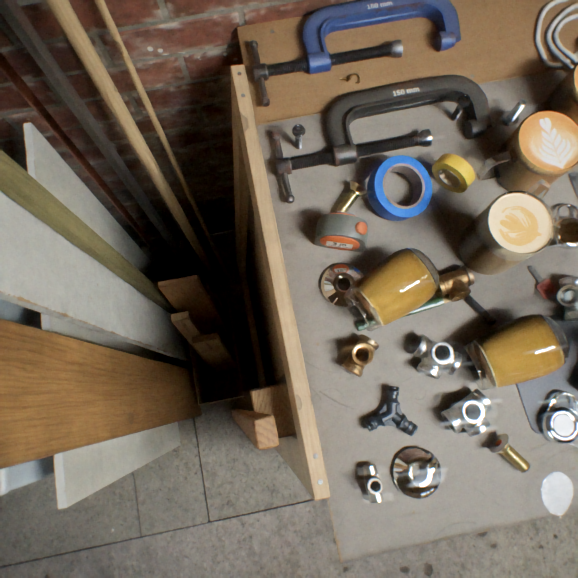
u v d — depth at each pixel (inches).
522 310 26.62
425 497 24.37
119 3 27.24
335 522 24.38
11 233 21.37
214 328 56.84
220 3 28.60
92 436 26.01
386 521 24.39
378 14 29.58
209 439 61.01
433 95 28.30
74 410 24.39
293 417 26.36
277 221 27.72
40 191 25.54
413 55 29.99
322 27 29.16
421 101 28.59
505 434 24.65
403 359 26.07
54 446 21.63
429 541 24.27
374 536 24.24
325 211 27.84
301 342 26.27
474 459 25.00
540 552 58.23
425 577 57.68
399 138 27.97
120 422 30.81
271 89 29.51
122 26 28.92
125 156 42.92
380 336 26.33
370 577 57.69
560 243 26.91
